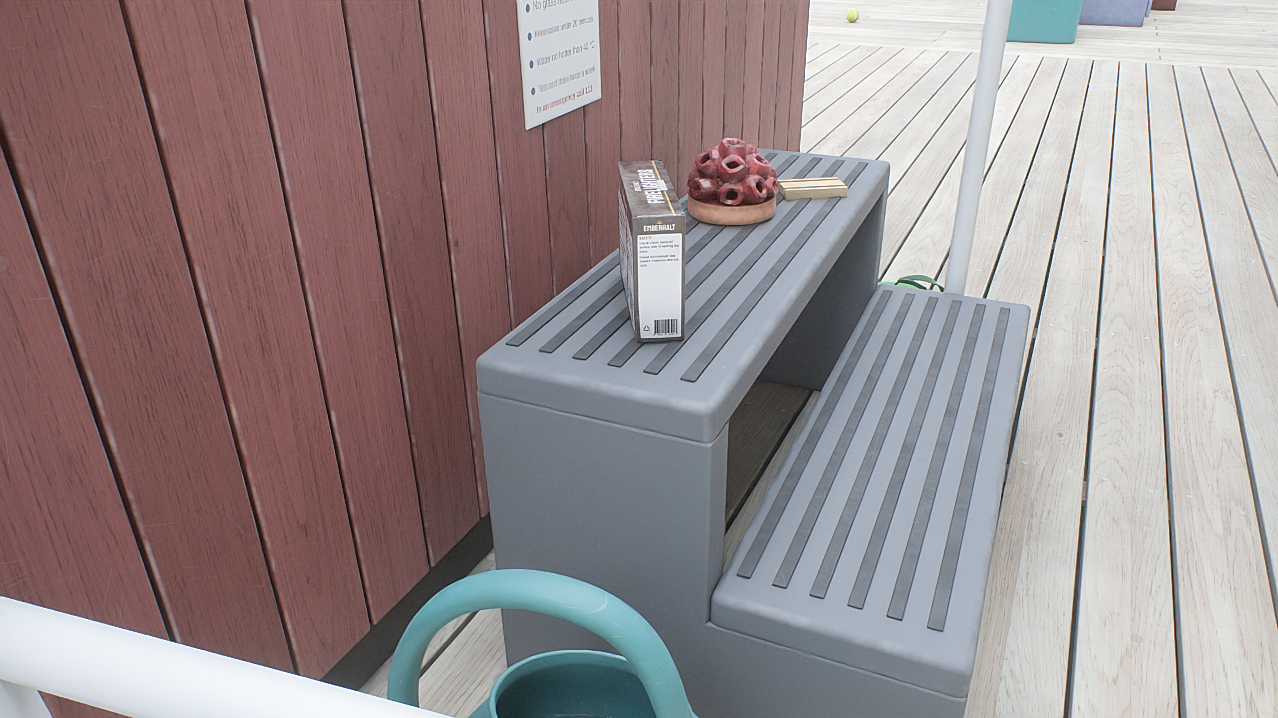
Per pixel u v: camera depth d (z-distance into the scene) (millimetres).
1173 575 1011
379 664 877
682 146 1259
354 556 780
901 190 2185
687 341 735
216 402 615
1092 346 1461
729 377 684
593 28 973
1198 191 2163
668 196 724
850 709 714
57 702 550
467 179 824
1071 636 950
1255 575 985
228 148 585
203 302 593
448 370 854
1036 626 922
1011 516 1079
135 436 564
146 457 574
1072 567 999
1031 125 2729
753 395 1335
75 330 516
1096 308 1588
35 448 507
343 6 655
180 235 574
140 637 318
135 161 529
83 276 514
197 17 548
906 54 3807
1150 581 979
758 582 734
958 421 945
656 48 1126
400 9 704
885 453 895
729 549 1031
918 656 667
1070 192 2159
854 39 4156
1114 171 2306
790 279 845
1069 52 3809
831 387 1010
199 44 552
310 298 677
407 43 718
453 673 875
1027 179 2255
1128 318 1551
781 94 1621
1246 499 1104
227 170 588
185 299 578
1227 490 1120
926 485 844
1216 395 1322
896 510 815
